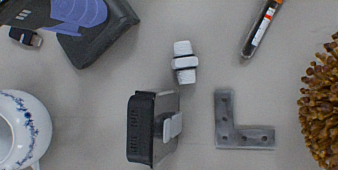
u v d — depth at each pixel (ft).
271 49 1.106
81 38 1.104
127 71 1.244
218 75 1.158
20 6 0.691
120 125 1.266
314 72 0.862
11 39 1.367
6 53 1.378
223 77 1.154
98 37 1.137
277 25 1.096
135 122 0.934
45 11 0.810
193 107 1.188
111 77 1.263
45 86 1.340
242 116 1.145
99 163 1.300
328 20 1.056
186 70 1.114
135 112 0.927
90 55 1.184
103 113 1.282
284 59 1.098
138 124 0.927
